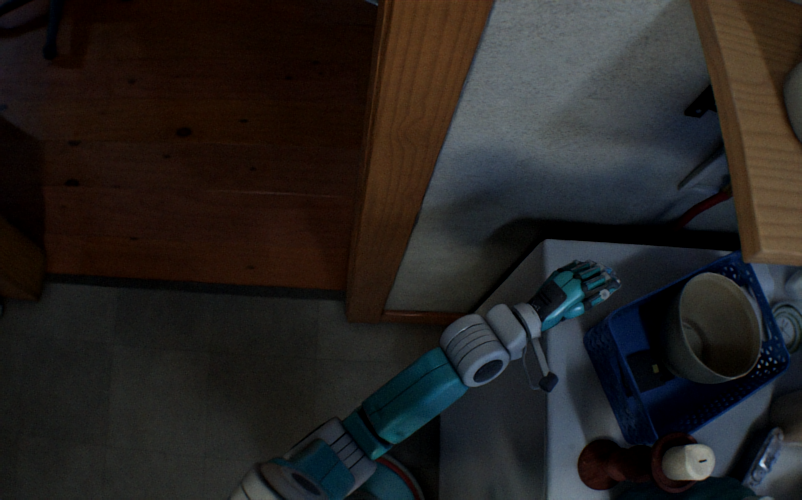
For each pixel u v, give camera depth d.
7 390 1.741
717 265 0.937
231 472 1.751
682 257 1.000
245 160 2.036
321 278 1.945
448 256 1.355
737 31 0.499
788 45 0.504
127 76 2.092
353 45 2.201
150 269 1.903
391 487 1.639
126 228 1.933
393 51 0.646
